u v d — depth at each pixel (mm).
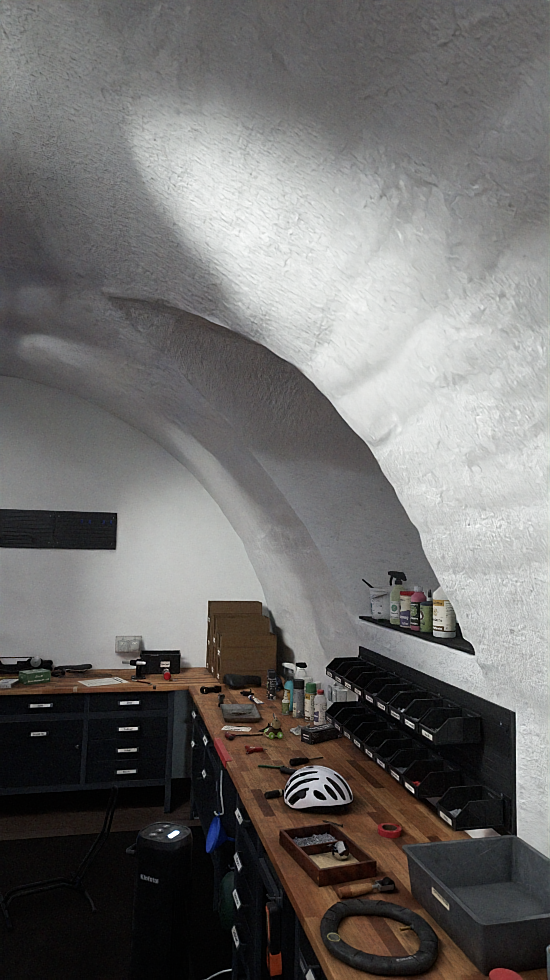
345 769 3009
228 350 3076
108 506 5373
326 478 3545
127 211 2042
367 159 1240
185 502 5511
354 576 3495
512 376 1378
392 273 1442
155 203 1900
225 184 1613
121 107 1587
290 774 2926
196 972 2934
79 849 4054
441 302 1393
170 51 1320
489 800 2104
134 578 5371
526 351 1298
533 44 879
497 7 871
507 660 2059
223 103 1363
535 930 1614
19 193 2254
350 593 3487
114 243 2310
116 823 4444
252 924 2557
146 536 5420
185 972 1941
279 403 3319
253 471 3822
